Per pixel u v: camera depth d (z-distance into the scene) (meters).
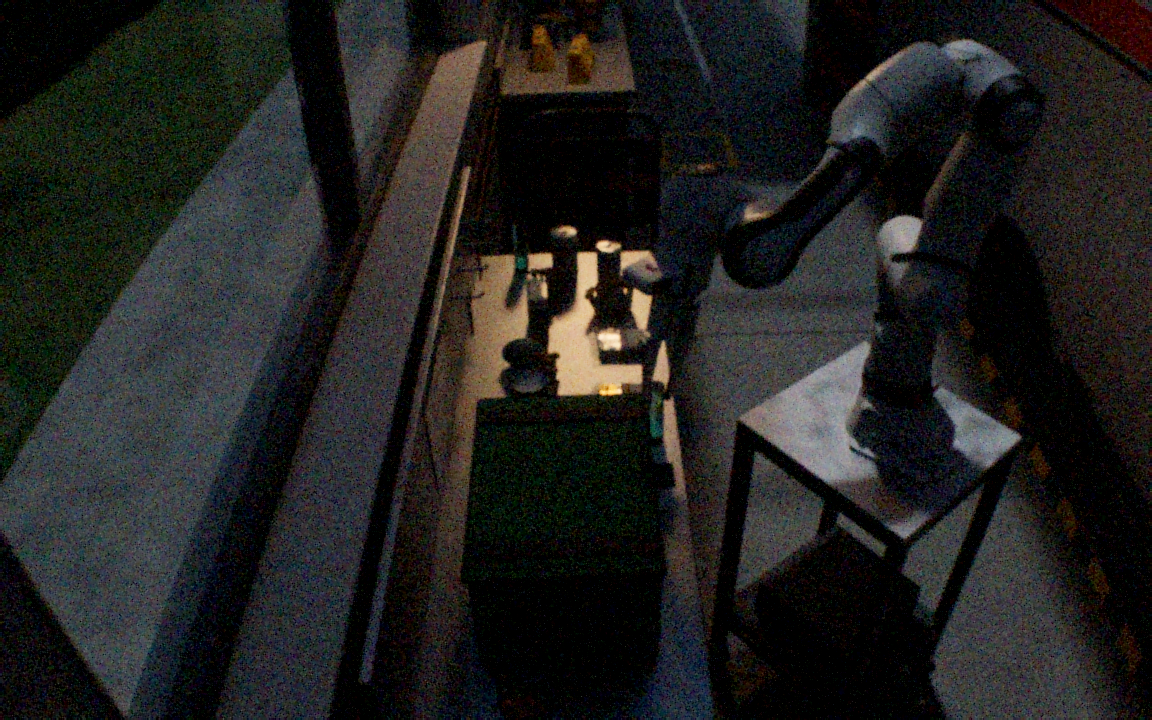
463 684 1.110
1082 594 2.165
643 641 1.090
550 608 1.042
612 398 1.254
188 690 0.778
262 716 0.799
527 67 2.995
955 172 1.249
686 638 1.157
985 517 1.661
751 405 2.843
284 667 0.845
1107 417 2.631
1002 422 2.728
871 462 1.519
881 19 4.651
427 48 2.240
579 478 1.133
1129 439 2.497
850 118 1.137
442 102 2.021
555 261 1.835
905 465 1.496
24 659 0.373
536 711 1.050
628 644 1.093
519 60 3.059
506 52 3.003
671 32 5.994
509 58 3.081
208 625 0.840
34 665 0.381
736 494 1.723
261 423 1.084
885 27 4.600
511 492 1.116
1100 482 2.510
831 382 1.697
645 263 1.282
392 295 1.373
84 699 0.423
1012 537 2.346
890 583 1.446
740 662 2.090
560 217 2.654
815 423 1.605
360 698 0.993
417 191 1.655
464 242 1.702
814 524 2.432
